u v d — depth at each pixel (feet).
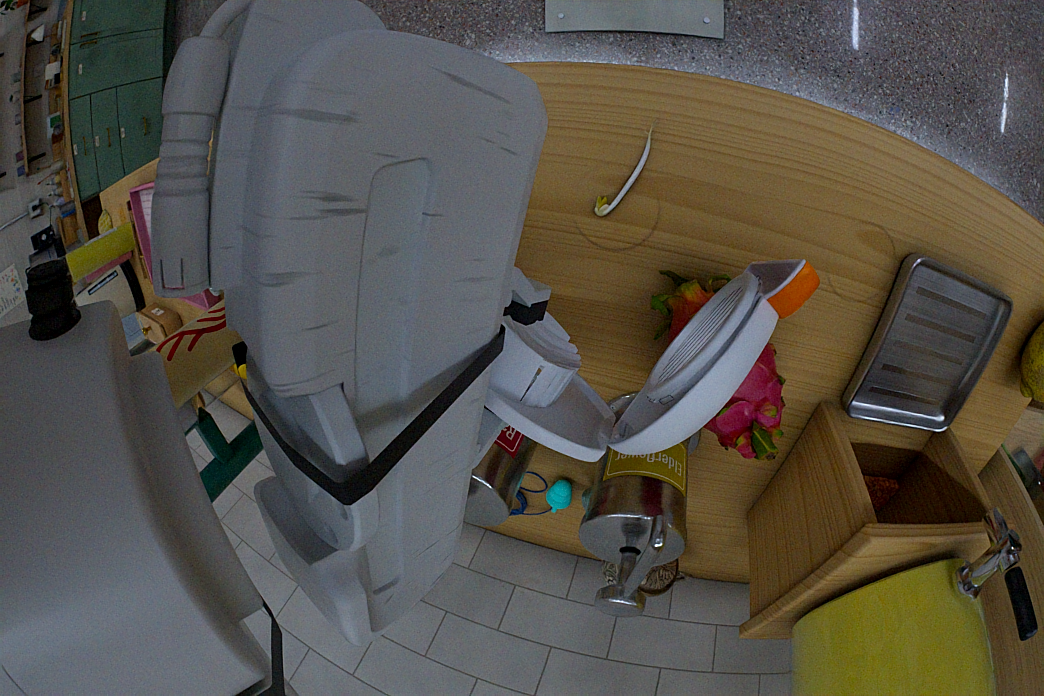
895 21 1.580
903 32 1.602
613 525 0.756
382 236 0.221
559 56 2.958
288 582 1.314
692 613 1.354
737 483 1.121
